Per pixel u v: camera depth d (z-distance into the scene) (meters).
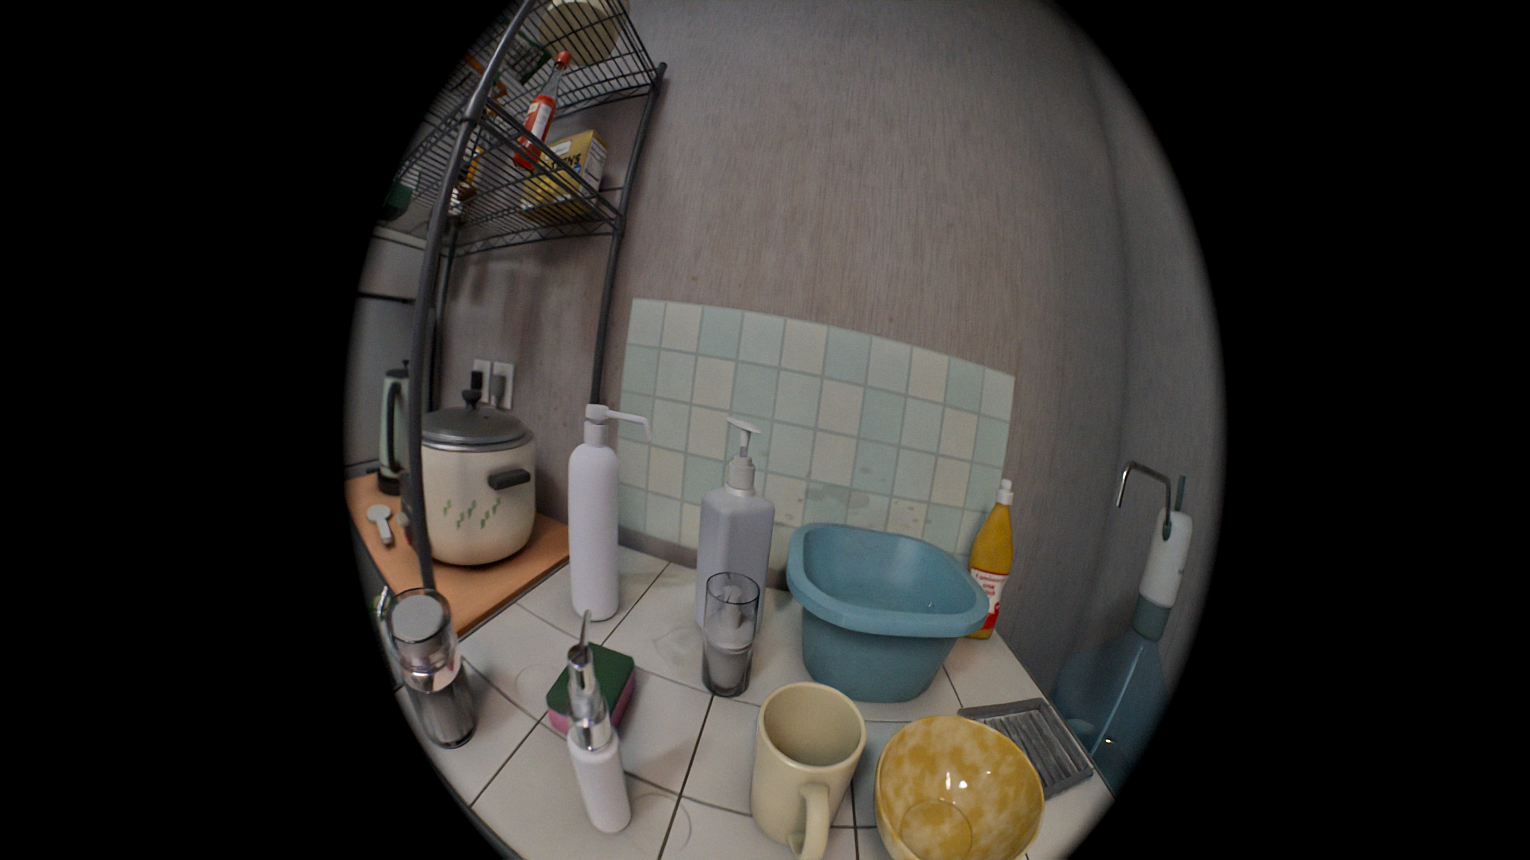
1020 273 0.523
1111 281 0.498
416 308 0.180
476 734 0.158
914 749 0.233
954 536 0.568
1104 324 0.510
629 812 0.168
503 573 0.384
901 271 0.542
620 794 0.158
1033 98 0.477
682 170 0.553
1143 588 0.270
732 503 0.404
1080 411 0.530
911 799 0.208
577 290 0.585
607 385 0.593
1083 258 0.503
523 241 0.560
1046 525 0.553
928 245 0.535
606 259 0.576
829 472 0.576
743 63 0.526
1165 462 0.374
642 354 0.583
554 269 0.585
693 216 0.559
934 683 0.377
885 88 0.512
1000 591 0.462
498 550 0.380
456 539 0.318
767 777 0.181
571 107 0.554
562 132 0.561
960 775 0.215
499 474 0.372
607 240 0.573
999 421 0.547
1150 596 0.250
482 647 0.249
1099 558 0.544
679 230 0.563
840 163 0.534
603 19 0.328
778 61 0.521
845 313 0.555
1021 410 0.542
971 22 0.469
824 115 0.527
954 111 0.504
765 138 0.539
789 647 0.431
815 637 0.356
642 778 0.208
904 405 0.559
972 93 0.495
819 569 0.507
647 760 0.227
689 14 0.519
